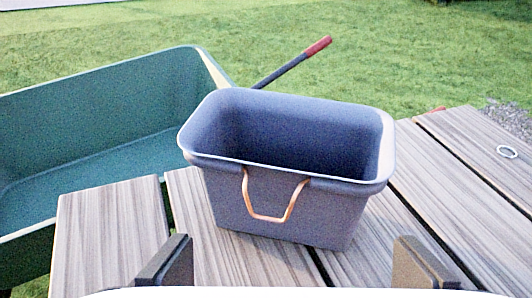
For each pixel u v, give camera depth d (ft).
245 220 1.367
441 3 11.793
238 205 1.318
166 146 3.795
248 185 1.218
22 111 3.406
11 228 3.097
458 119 2.108
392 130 1.219
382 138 1.238
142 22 10.234
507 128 6.354
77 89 3.545
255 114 1.422
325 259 1.347
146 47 8.736
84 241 1.385
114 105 3.722
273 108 1.396
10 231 3.072
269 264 1.327
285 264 1.328
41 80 7.464
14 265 2.374
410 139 1.946
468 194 1.625
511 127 6.381
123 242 1.386
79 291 1.223
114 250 1.356
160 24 10.120
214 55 8.530
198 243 1.394
